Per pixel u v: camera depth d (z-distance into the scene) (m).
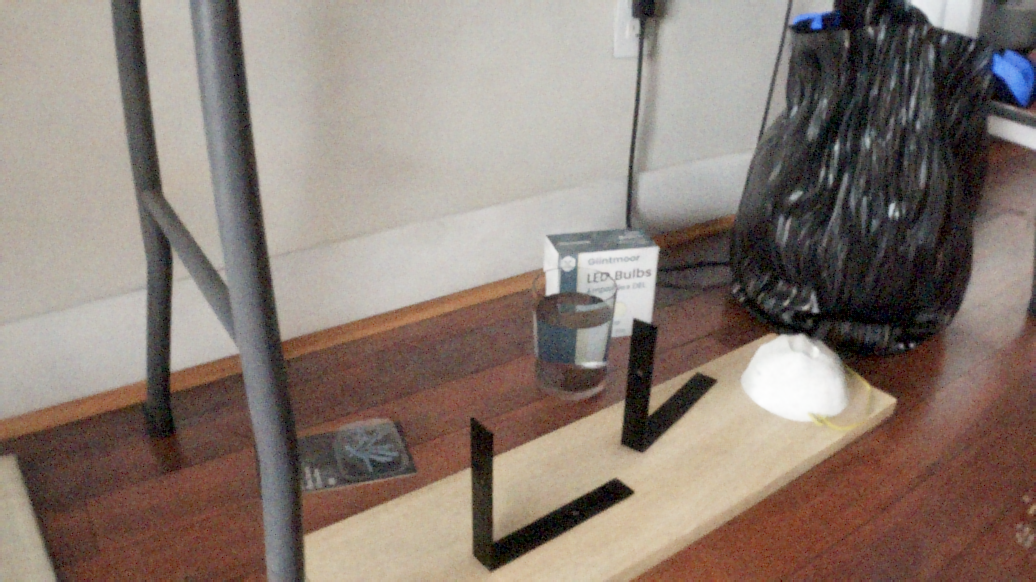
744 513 0.739
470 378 0.935
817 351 0.867
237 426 0.841
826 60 0.879
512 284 1.121
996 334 1.035
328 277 0.970
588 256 0.963
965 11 1.253
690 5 1.144
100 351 0.841
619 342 1.011
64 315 0.808
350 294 0.996
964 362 0.973
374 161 0.962
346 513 0.732
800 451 0.791
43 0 0.692
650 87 1.161
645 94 1.160
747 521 0.729
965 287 0.992
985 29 1.759
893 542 0.698
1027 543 0.683
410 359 0.968
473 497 0.635
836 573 0.668
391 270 1.017
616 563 0.659
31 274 0.781
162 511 0.719
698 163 1.264
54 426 0.822
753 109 1.303
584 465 0.772
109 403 0.853
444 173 1.023
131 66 0.632
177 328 0.884
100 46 0.740
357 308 1.010
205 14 0.374
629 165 1.171
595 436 0.812
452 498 0.727
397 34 0.916
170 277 0.737
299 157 0.907
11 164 0.731
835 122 0.919
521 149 1.076
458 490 0.737
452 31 0.953
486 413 0.876
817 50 0.880
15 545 0.653
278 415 0.464
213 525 0.708
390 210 1.000
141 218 0.700
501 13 0.980
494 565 0.652
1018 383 0.928
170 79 0.793
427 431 0.845
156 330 0.755
